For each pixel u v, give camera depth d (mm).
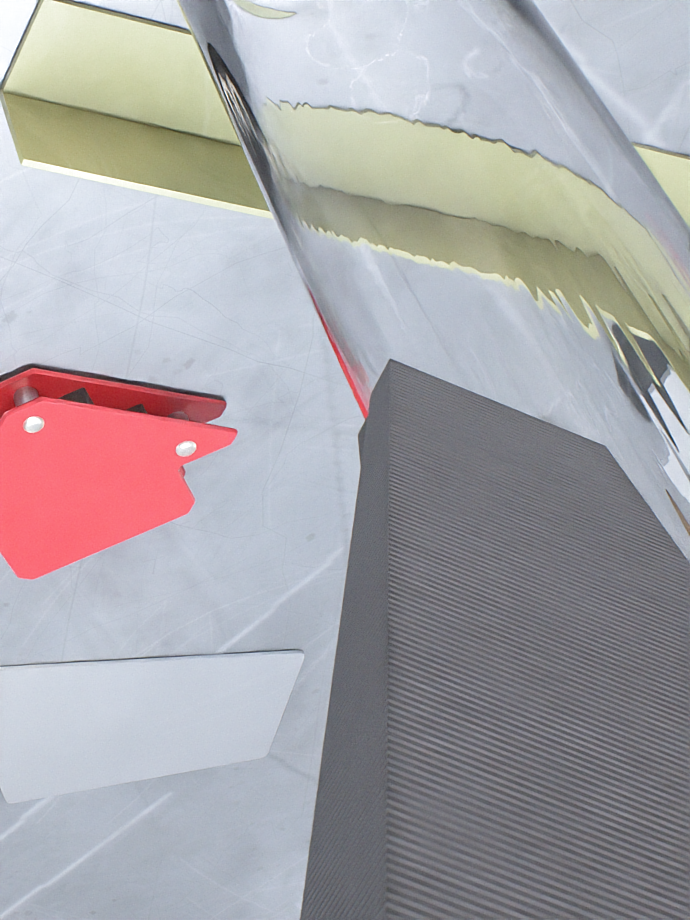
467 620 57
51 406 465
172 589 543
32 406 464
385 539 61
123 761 593
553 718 53
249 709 586
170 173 414
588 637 60
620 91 447
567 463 75
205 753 598
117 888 647
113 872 639
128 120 424
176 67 416
